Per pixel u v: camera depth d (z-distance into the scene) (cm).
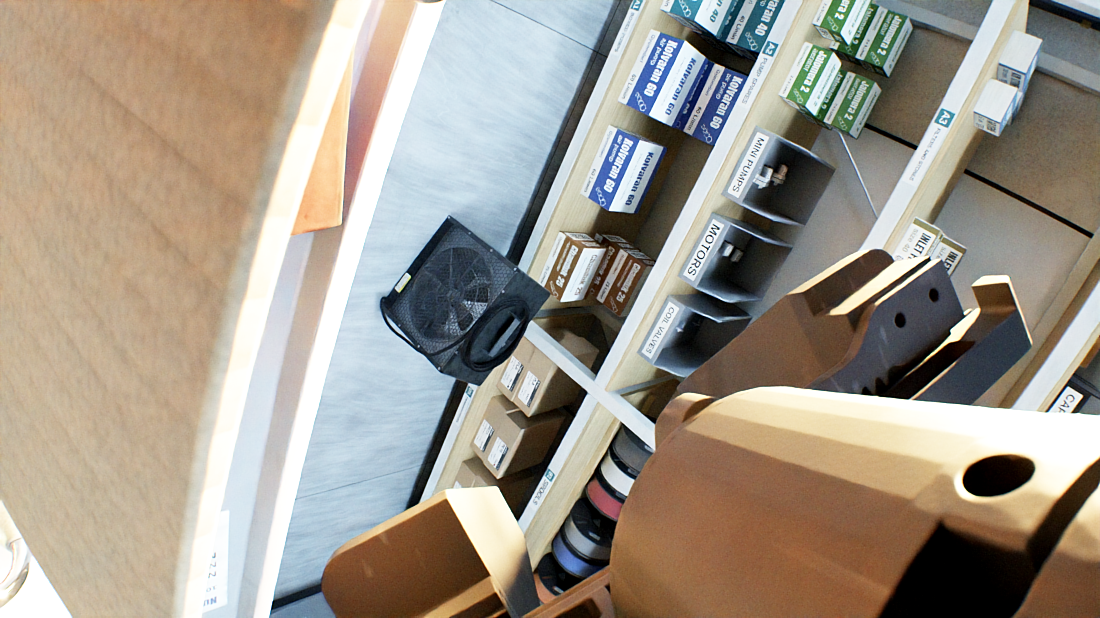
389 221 133.0
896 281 11.5
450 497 10.7
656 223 183.7
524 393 169.7
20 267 5.5
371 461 178.0
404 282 143.3
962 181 126.0
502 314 132.1
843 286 12.4
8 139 5.4
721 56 163.9
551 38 135.5
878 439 5.4
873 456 5.1
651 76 136.6
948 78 126.7
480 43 122.8
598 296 169.1
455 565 10.0
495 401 177.9
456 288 135.2
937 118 92.2
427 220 140.9
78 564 5.9
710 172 122.2
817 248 150.6
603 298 167.9
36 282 5.3
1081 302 98.2
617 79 138.8
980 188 123.4
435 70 119.1
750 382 15.3
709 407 8.8
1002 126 95.3
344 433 161.9
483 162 143.1
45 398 5.6
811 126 141.0
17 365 5.9
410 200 133.9
